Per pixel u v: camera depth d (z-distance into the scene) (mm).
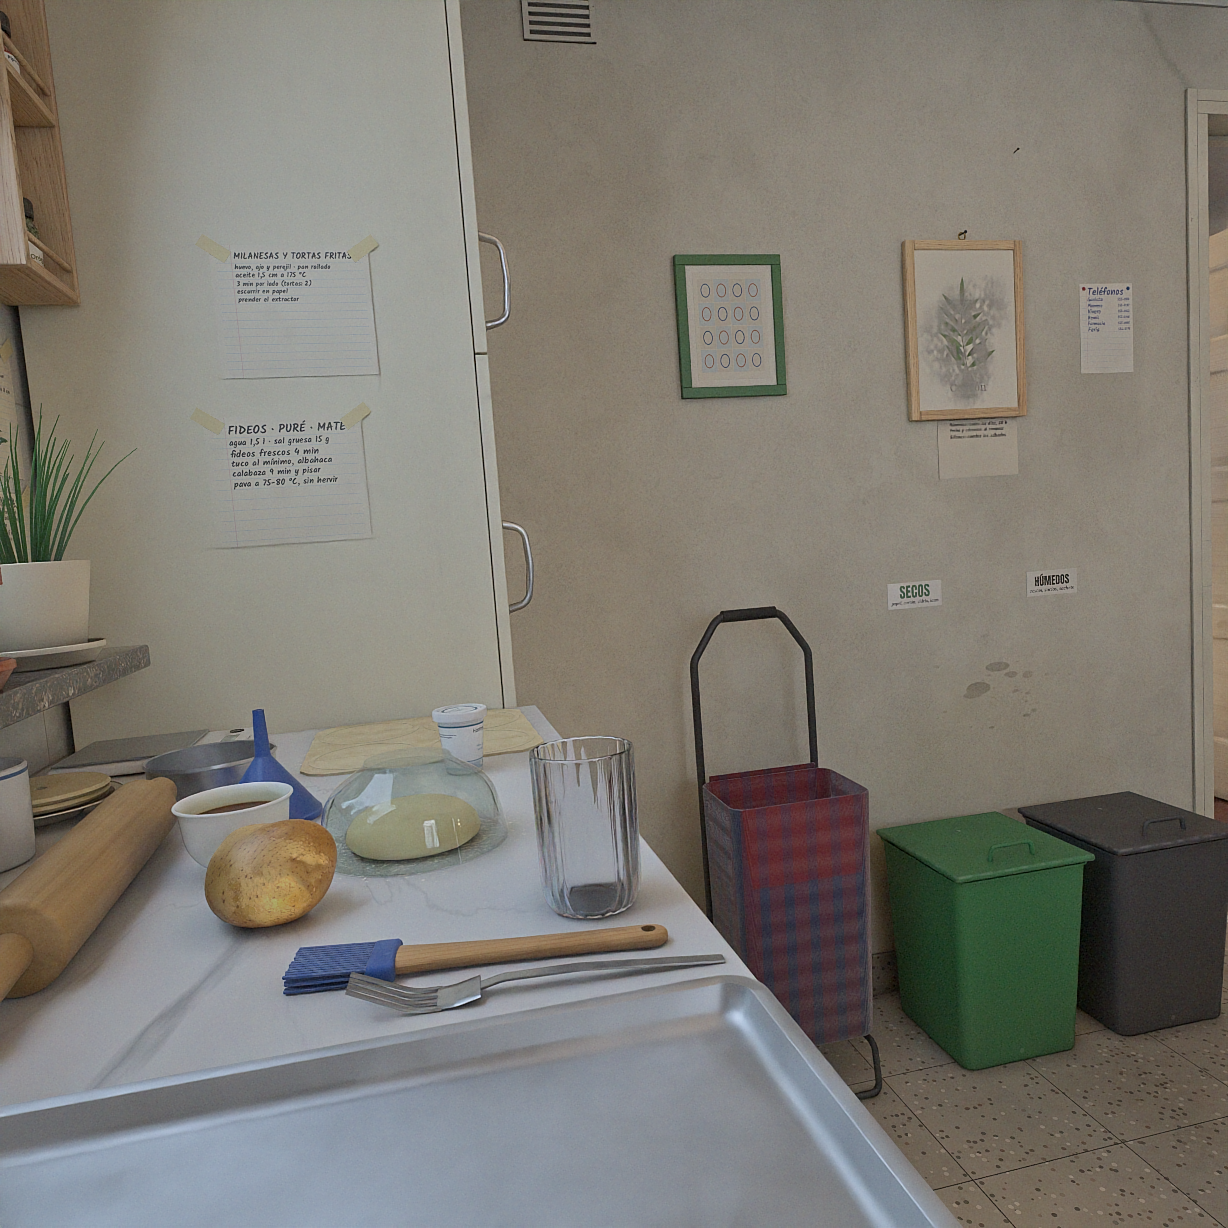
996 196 2032
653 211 1863
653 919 530
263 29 1136
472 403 1228
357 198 1176
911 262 1976
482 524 1243
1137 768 2233
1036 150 2046
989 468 2077
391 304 1195
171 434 1147
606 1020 402
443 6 1181
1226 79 2143
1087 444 2133
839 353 1977
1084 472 2137
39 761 1067
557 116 1806
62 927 490
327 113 1160
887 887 2102
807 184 1932
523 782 858
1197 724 2251
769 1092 357
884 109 1958
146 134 1116
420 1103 366
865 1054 1875
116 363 1128
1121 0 2062
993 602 2108
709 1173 314
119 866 591
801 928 1699
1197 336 2166
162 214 1127
